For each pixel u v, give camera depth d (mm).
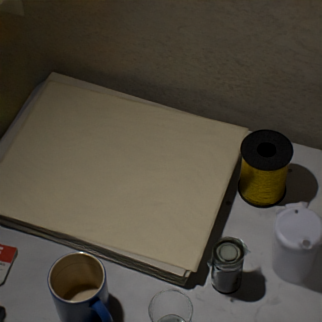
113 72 1381
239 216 1223
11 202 1211
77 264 1103
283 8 1123
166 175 1232
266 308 1122
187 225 1172
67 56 1396
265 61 1218
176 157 1254
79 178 1235
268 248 1185
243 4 1146
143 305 1132
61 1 1292
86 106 1330
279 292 1138
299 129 1309
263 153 1208
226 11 1170
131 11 1247
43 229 1197
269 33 1170
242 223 1214
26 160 1261
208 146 1266
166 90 1364
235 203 1238
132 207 1196
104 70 1387
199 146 1267
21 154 1270
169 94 1369
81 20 1309
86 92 1350
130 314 1124
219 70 1274
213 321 1113
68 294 1139
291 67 1207
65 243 1193
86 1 1269
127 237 1163
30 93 1528
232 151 1258
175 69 1313
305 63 1189
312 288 1140
